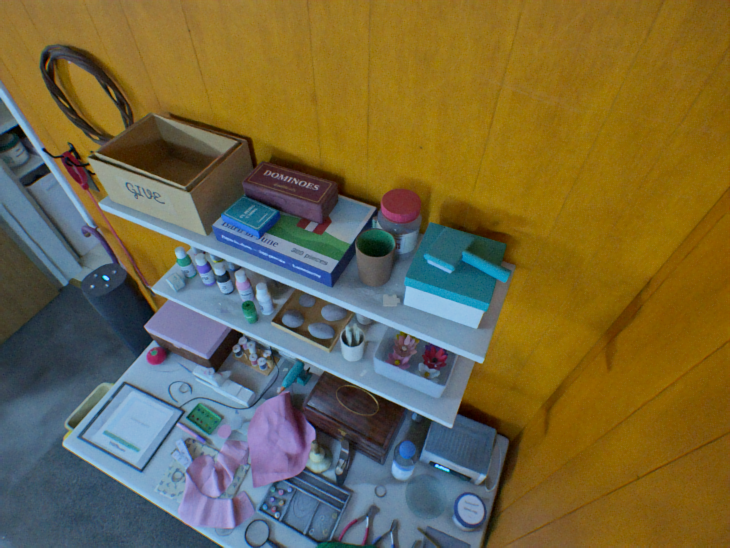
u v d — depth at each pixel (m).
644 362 0.607
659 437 0.493
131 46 0.850
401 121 0.700
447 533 1.151
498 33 0.546
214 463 1.259
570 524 0.650
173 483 1.227
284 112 0.797
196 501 1.194
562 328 0.879
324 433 1.306
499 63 0.571
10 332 2.355
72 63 0.970
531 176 0.667
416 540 1.133
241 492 1.211
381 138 0.742
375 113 0.711
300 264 0.758
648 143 0.560
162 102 0.929
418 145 0.718
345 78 0.689
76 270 2.643
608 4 0.477
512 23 0.531
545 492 0.825
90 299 1.416
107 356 2.302
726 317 0.451
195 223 0.834
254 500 1.200
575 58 0.528
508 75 0.577
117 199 0.901
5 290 2.251
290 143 0.847
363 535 1.148
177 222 0.862
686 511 0.398
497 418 1.278
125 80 0.931
